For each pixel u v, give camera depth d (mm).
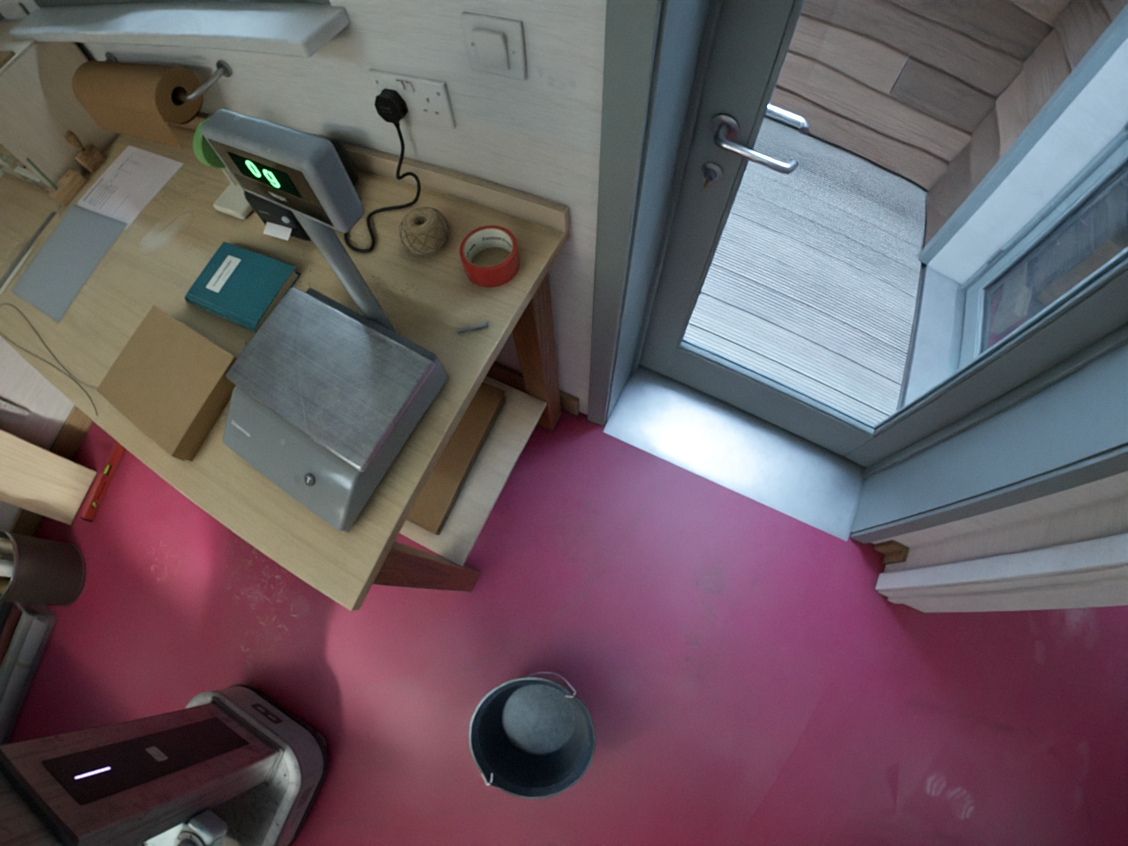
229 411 672
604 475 1635
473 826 1293
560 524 1587
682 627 1486
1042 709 1344
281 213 752
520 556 1556
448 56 598
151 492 1607
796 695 1412
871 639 1458
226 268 807
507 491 1619
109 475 1603
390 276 819
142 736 832
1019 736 1320
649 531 1579
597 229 805
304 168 371
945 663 1421
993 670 1402
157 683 1391
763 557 1550
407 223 781
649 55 480
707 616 1496
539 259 826
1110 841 1150
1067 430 745
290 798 1100
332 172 395
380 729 1382
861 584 1515
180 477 710
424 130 762
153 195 913
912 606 1472
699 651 1463
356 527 689
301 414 631
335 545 681
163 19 602
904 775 1310
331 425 626
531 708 1406
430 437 731
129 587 1493
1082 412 717
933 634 1454
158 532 1560
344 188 419
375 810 1299
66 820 513
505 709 1405
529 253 830
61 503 1504
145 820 653
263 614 1484
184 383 704
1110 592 732
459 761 1358
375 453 623
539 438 1673
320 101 777
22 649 1335
